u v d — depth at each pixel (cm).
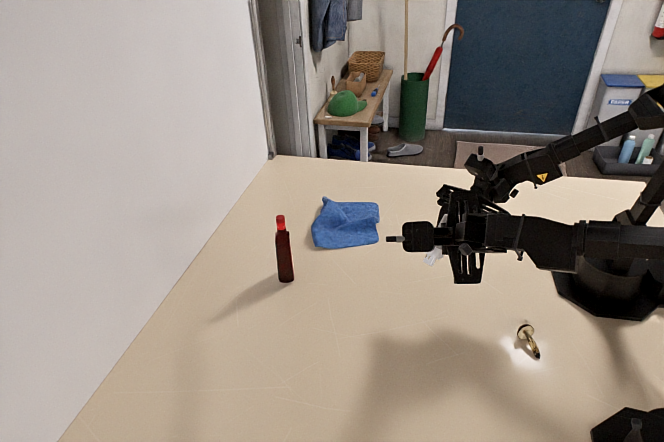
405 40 310.6
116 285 91.2
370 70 317.4
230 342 96.8
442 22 321.4
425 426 80.2
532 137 347.5
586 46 309.3
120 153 88.3
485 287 107.0
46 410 77.9
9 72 65.1
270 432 80.4
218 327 100.4
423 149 339.5
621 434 77.1
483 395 84.6
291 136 273.1
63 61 73.6
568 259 57.8
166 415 84.0
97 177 83.1
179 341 97.7
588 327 96.5
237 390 87.4
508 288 106.5
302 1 232.0
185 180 111.7
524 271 110.9
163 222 104.5
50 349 77.1
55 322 77.5
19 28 66.0
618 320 97.7
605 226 57.9
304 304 104.8
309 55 256.2
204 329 100.1
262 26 247.1
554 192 138.4
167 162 103.6
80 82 77.3
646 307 99.2
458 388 85.9
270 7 240.5
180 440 80.0
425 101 335.3
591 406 82.3
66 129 75.4
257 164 154.6
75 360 82.8
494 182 91.1
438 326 98.0
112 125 85.5
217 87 122.5
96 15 79.4
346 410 83.1
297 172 155.0
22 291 70.7
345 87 317.7
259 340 96.9
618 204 132.0
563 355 91.1
